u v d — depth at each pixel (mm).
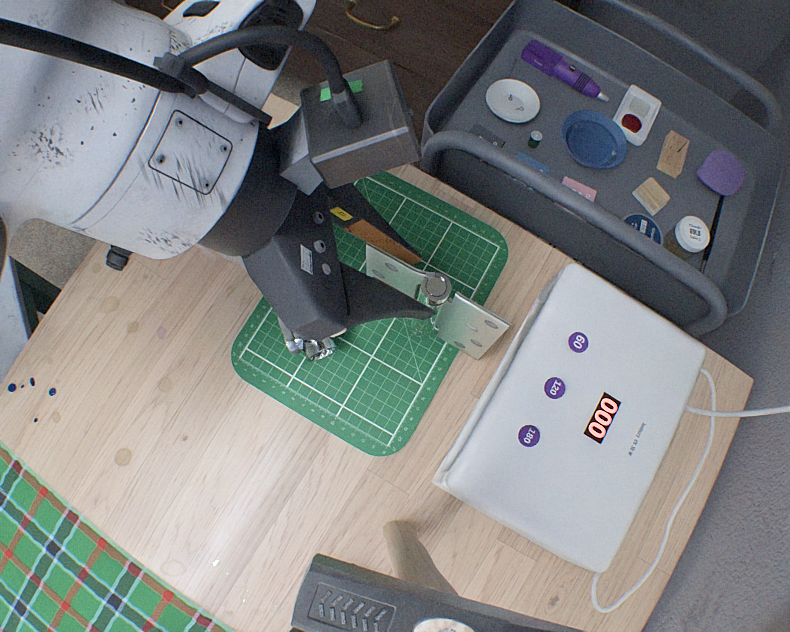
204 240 227
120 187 165
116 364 467
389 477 453
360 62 1097
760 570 340
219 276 492
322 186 292
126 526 431
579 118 653
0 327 618
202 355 473
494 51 697
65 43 108
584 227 560
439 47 933
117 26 148
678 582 435
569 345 394
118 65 129
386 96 208
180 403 461
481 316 380
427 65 996
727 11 937
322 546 436
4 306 626
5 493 429
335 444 458
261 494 445
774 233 617
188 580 422
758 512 385
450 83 596
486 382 477
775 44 924
